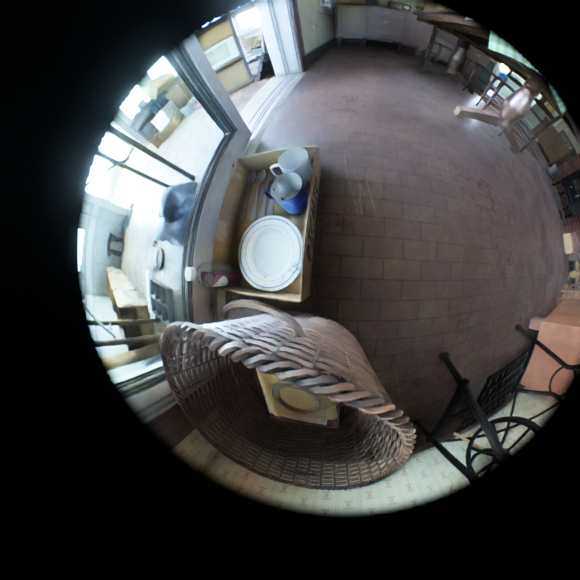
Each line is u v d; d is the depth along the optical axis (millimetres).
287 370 99
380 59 646
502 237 407
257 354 97
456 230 408
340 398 85
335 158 438
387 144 448
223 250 352
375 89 513
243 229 405
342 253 400
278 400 265
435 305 380
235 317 375
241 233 404
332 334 258
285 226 374
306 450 187
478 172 444
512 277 385
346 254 399
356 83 524
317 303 384
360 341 370
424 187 426
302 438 243
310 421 264
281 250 380
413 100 504
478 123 511
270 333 177
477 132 491
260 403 317
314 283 390
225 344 93
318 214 413
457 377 242
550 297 352
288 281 356
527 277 382
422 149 448
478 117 420
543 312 344
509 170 461
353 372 147
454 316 374
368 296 386
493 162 460
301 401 274
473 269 392
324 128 459
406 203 418
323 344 192
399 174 431
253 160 374
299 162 400
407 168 434
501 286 382
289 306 382
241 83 572
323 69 573
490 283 385
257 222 374
